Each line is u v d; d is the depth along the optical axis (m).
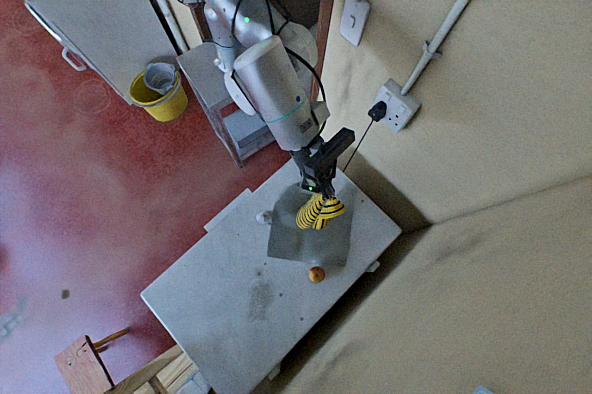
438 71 0.617
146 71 1.828
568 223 0.462
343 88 0.927
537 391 0.289
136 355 1.685
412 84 0.680
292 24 0.565
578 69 0.432
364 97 0.876
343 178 1.069
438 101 0.673
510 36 0.469
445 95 0.646
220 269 0.984
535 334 0.344
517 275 0.459
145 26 1.729
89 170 1.964
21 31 2.239
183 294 0.962
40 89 2.114
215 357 0.916
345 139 0.509
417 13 0.562
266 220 0.995
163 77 1.925
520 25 0.449
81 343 1.408
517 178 0.654
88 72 2.154
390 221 1.031
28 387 1.638
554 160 0.559
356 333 0.817
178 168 1.974
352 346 0.763
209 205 1.912
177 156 1.996
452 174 0.815
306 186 0.608
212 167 1.979
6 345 1.691
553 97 0.484
